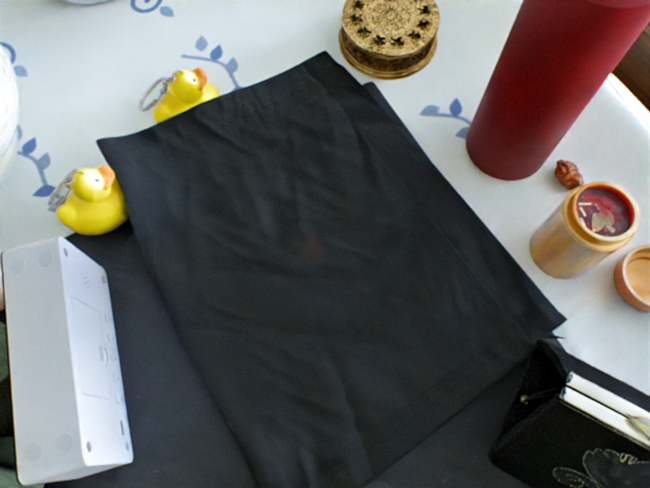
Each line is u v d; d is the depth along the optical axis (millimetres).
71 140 374
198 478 293
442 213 346
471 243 338
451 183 357
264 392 304
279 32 405
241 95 371
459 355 311
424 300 323
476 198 353
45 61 399
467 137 359
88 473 279
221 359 311
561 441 249
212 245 338
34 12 416
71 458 239
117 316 327
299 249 336
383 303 323
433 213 346
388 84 387
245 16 411
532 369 306
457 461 294
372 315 320
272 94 378
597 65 246
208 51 400
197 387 311
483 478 291
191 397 309
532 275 333
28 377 252
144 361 317
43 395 249
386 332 316
